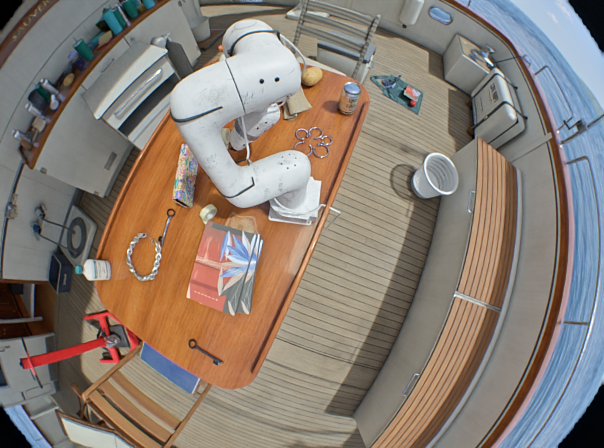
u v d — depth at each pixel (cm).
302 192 46.3
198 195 65.8
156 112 89.4
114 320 122.9
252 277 53.0
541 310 55.0
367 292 129.9
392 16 164.3
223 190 33.3
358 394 114.4
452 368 78.0
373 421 86.2
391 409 81.3
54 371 92.6
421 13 140.1
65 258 128.0
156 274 60.6
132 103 71.9
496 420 39.3
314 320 126.6
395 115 157.0
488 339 79.8
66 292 121.1
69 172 91.1
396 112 157.7
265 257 62.0
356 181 144.7
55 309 119.3
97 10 57.2
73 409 86.5
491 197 97.2
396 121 155.7
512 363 57.2
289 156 37.6
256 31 19.9
